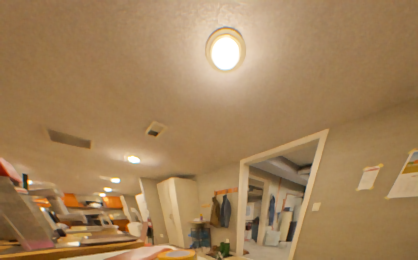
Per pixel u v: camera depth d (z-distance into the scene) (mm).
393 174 1184
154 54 727
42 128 1330
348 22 609
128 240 732
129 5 557
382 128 1140
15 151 1803
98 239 831
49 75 833
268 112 1140
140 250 595
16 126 1303
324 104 1060
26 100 1011
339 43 684
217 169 2485
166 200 3197
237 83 888
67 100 1013
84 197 5478
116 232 1031
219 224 2980
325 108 1100
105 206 5988
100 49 704
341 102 1042
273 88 924
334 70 811
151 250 594
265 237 3889
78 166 2357
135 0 544
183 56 736
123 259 471
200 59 751
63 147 1704
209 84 894
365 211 1379
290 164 2435
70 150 1782
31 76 838
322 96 988
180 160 2120
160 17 591
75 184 3690
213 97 993
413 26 623
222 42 669
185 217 3132
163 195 3212
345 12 579
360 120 1203
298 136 1489
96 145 1659
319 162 1477
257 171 2784
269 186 3204
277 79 863
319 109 1110
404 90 944
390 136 1128
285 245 3614
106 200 5710
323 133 1378
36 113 1139
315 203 1641
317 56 739
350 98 1006
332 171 1443
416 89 936
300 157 2256
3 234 719
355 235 1497
